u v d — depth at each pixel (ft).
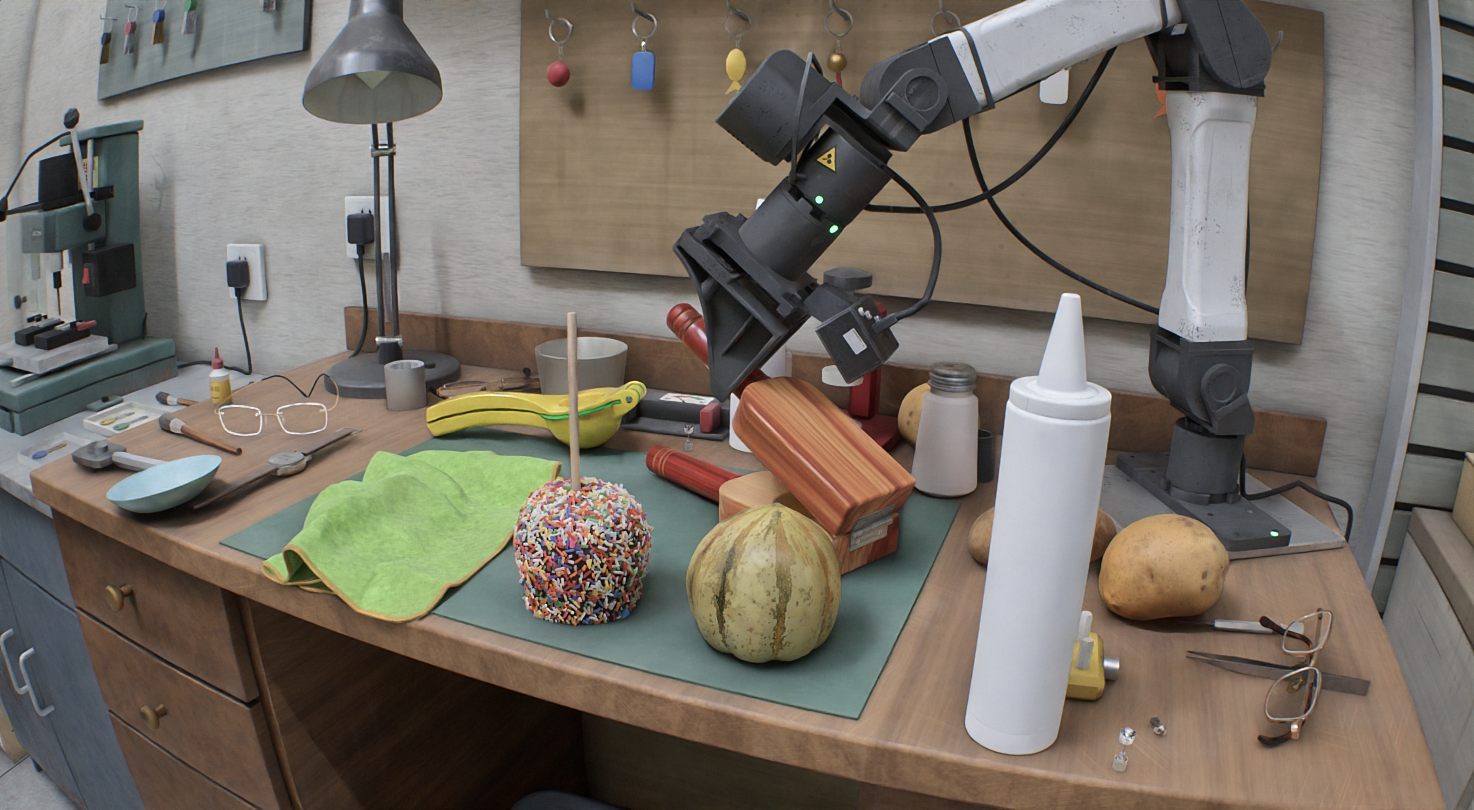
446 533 2.281
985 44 2.055
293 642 2.468
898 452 3.007
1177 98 2.240
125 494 2.339
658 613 1.981
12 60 4.642
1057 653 1.484
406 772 3.010
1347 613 1.970
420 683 3.063
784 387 2.338
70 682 3.285
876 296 3.281
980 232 3.044
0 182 4.929
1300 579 2.151
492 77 3.558
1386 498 2.644
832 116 2.129
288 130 3.998
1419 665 2.271
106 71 4.375
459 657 1.874
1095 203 2.890
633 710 1.747
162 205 4.469
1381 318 2.690
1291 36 2.512
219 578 2.133
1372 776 1.382
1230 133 2.171
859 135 2.153
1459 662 1.960
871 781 1.610
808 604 1.727
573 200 3.518
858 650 1.861
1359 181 2.603
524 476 2.526
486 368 3.848
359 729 2.766
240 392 3.444
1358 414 2.798
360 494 2.280
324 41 3.799
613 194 3.455
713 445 3.023
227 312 4.450
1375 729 1.518
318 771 2.581
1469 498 2.359
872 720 1.644
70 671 3.243
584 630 1.900
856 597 2.073
